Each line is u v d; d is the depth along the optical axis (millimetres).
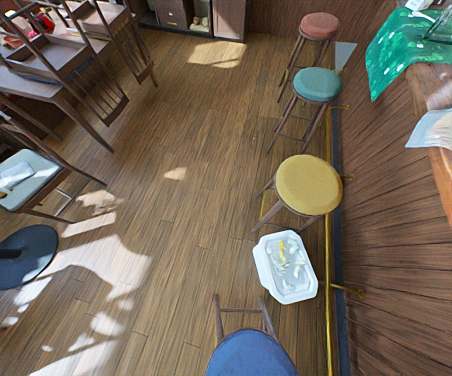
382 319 886
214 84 2288
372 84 941
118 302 1241
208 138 1887
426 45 789
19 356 1138
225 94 2199
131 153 1807
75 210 1540
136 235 1441
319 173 855
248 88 2249
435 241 739
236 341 585
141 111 2076
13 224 1493
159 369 1094
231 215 1512
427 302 725
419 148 895
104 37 1444
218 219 1498
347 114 1677
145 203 1564
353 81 1727
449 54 757
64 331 1181
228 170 1710
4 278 1304
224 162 1751
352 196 1307
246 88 2249
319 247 1392
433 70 717
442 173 529
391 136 1082
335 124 1890
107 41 1460
